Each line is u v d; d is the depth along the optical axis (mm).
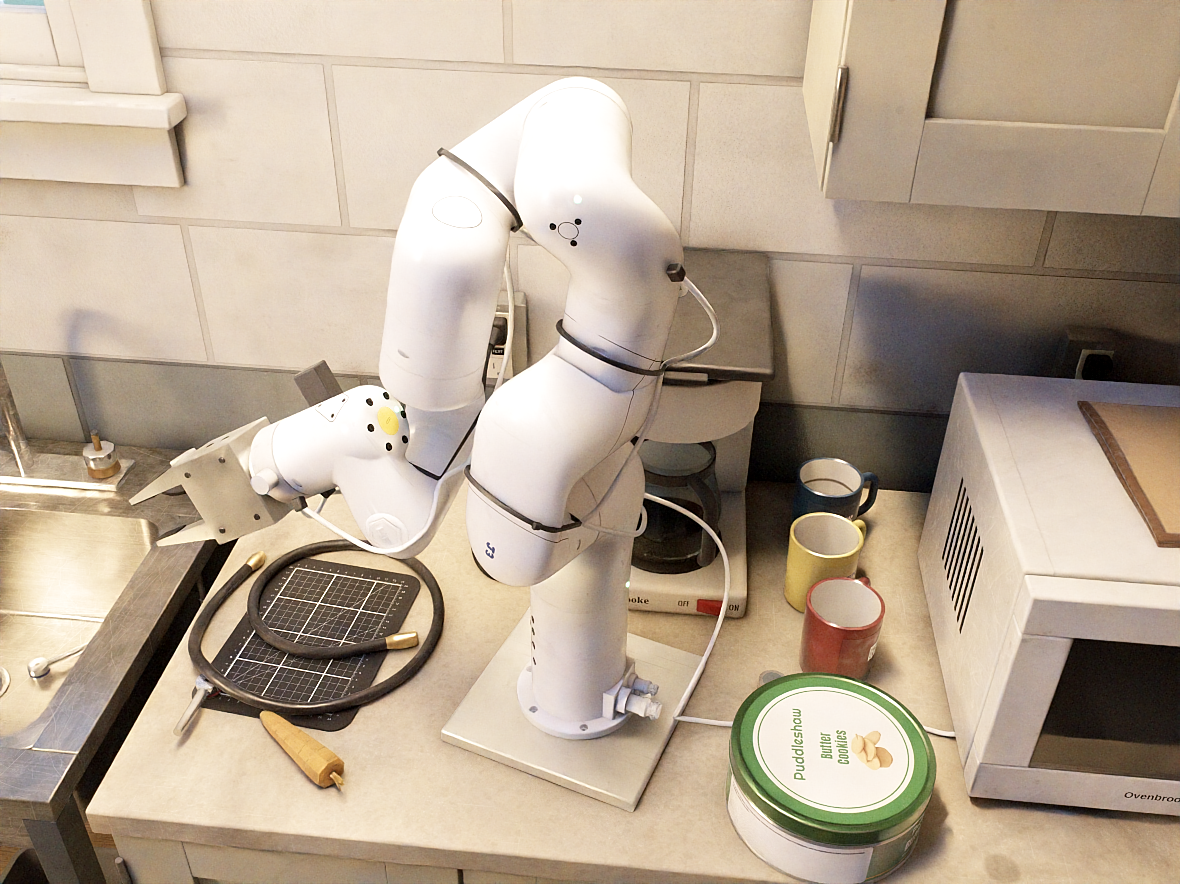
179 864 1099
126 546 1463
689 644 1238
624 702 1101
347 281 1395
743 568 1285
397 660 1211
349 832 1033
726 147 1251
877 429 1438
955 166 912
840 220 1285
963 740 1086
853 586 1193
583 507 940
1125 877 1007
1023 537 974
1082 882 1002
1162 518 985
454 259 812
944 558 1211
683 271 801
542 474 851
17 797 1082
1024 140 895
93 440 1466
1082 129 886
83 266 1421
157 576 1345
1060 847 1031
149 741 1115
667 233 784
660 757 1109
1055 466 1062
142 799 1059
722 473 1383
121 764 1092
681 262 821
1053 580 931
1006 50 865
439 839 1028
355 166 1308
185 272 1411
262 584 1289
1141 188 907
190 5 1222
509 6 1190
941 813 1060
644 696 1154
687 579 1266
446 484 1012
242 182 1334
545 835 1033
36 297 1454
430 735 1127
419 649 1211
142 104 1244
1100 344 1291
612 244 766
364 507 976
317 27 1222
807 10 1161
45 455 1524
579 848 1022
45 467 1502
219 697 1160
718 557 1298
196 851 1084
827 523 1289
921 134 901
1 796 1083
